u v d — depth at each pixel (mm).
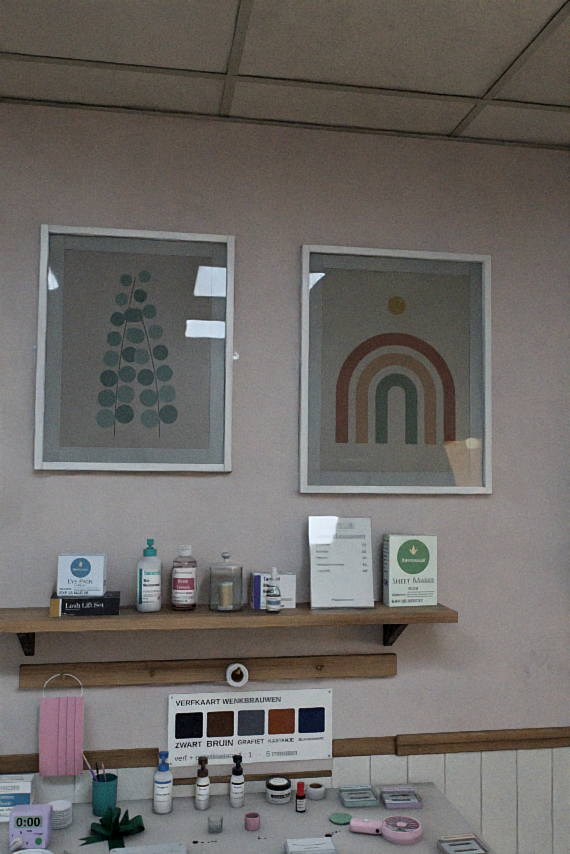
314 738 1888
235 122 1944
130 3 1463
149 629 1678
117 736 1819
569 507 2040
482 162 2051
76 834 1634
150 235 1865
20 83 1773
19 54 1641
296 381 1935
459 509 1989
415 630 1952
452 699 1959
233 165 1938
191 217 1913
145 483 1860
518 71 1697
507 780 1968
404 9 1476
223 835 1636
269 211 1947
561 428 2048
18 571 1801
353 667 1900
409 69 1695
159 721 1836
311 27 1539
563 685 2011
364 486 1921
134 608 1796
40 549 1812
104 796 1718
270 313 1934
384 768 1916
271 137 1958
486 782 1958
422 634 1955
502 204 2054
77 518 1830
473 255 2001
